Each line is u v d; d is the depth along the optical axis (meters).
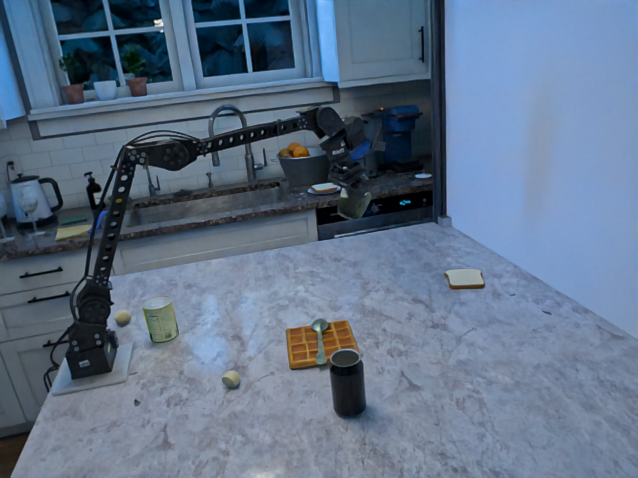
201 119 2.529
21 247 1.954
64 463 0.883
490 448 0.827
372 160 2.449
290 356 1.119
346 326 1.229
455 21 1.603
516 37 1.313
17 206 2.183
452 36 1.639
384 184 2.357
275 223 2.199
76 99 2.329
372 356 1.118
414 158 2.605
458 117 1.694
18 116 2.206
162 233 2.038
